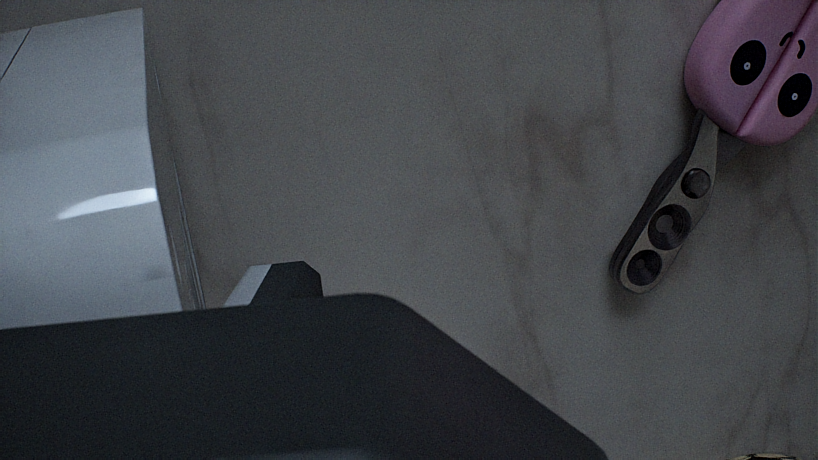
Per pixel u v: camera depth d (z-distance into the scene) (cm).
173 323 7.0
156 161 10.3
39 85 12.3
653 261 22.7
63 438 5.5
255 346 6.4
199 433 5.4
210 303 21.1
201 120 19.8
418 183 21.3
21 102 11.6
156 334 6.8
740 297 24.4
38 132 10.2
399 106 20.7
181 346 6.5
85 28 15.9
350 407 5.5
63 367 6.4
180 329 6.8
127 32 15.1
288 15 19.5
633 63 21.6
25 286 8.8
